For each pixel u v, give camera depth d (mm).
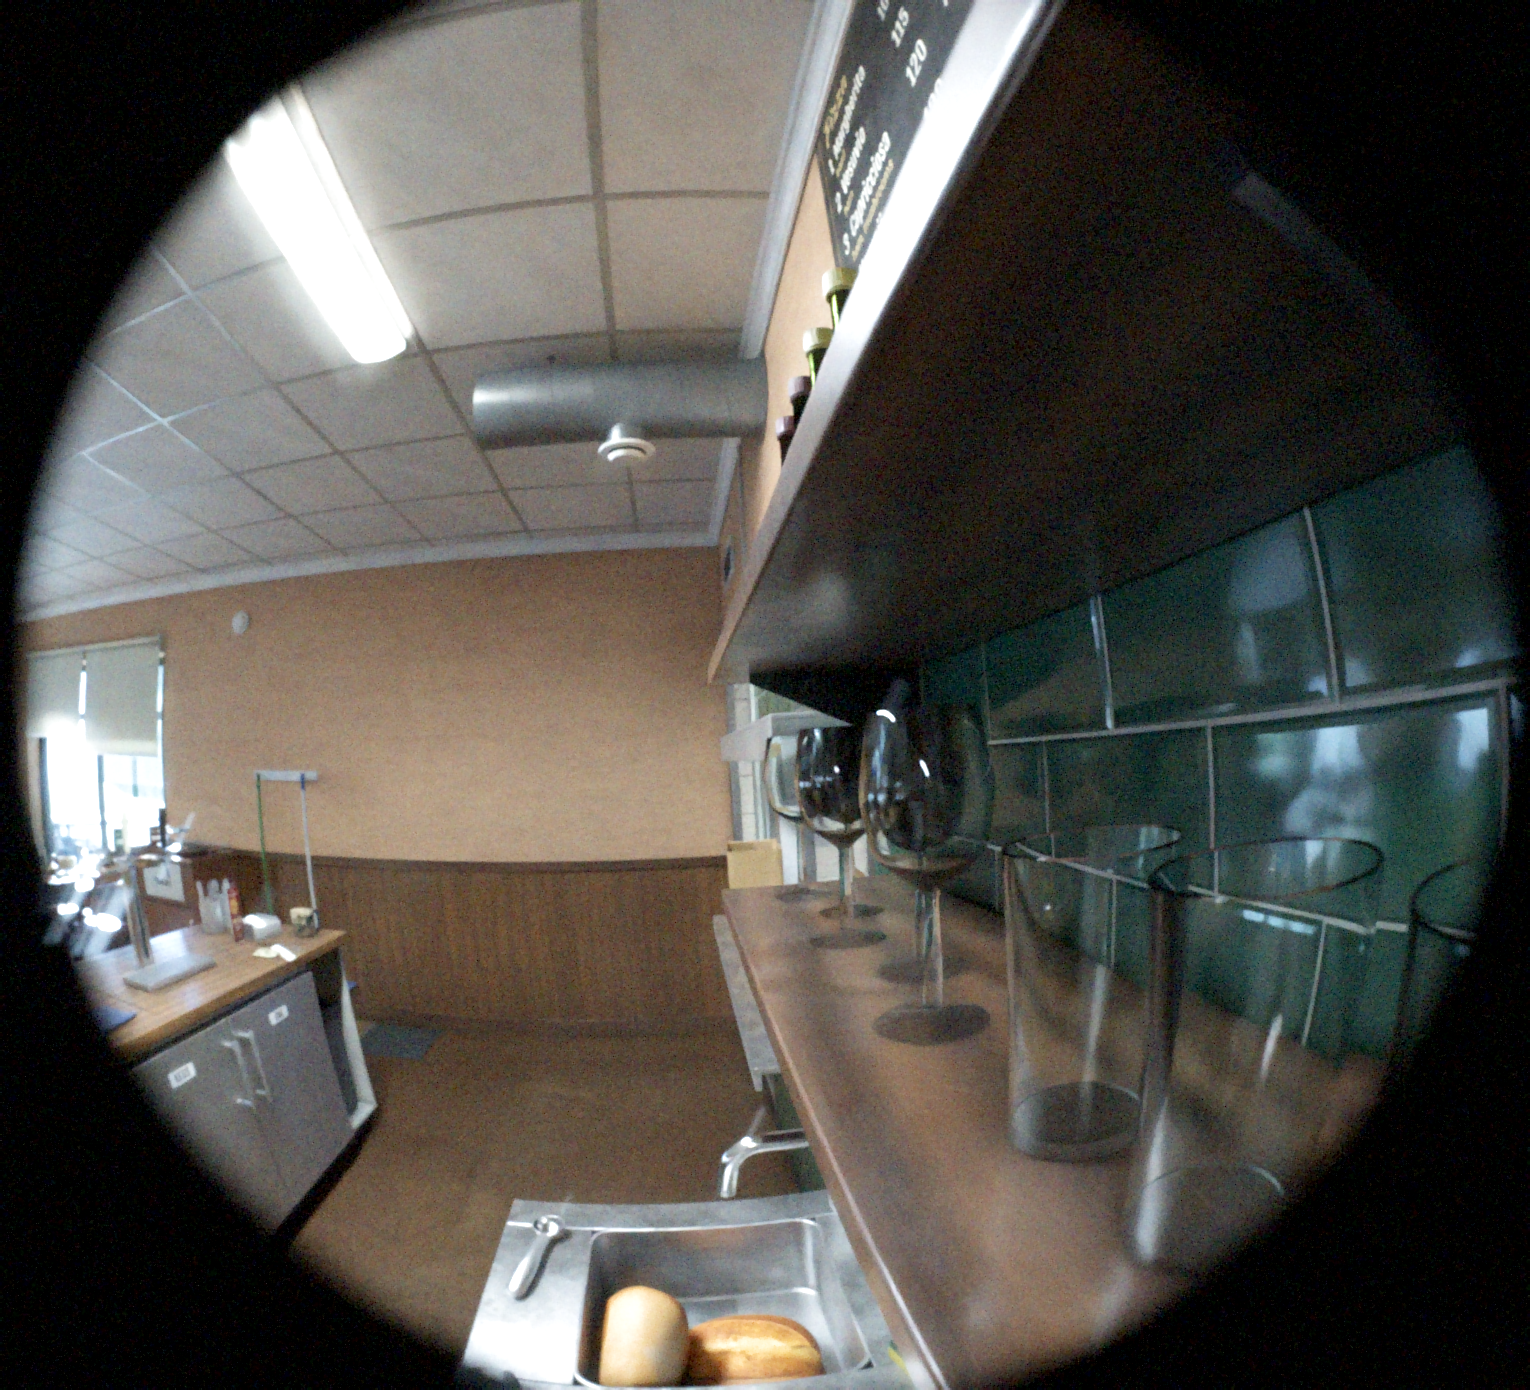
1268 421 163
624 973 3490
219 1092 1092
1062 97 65
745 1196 1850
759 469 2098
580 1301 520
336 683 3463
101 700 3088
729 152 1148
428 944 3350
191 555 2929
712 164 1183
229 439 1899
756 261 1555
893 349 145
